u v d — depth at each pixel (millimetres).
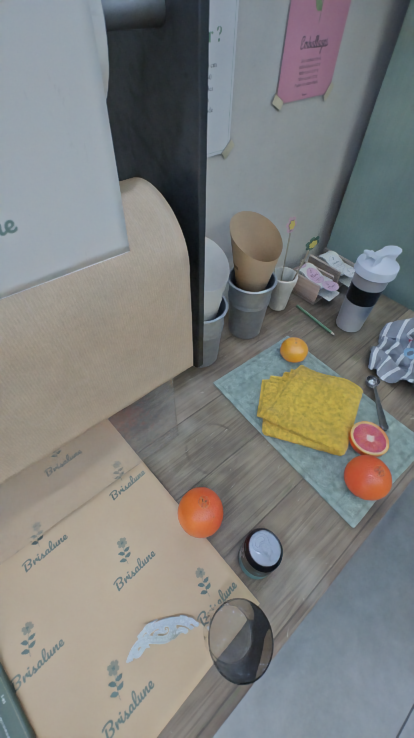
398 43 732
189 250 366
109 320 305
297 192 898
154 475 635
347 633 1186
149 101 297
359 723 1046
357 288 801
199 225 331
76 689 446
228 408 737
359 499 611
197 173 294
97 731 422
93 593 514
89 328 295
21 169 196
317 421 683
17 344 259
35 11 163
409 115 778
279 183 827
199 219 326
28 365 276
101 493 611
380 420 708
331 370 809
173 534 568
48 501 600
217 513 528
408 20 703
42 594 511
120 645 475
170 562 542
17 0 157
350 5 646
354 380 796
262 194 811
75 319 281
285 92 666
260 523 584
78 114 199
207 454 665
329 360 836
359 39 713
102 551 551
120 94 325
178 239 313
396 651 1158
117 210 252
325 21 627
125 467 643
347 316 868
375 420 721
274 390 746
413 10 690
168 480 630
